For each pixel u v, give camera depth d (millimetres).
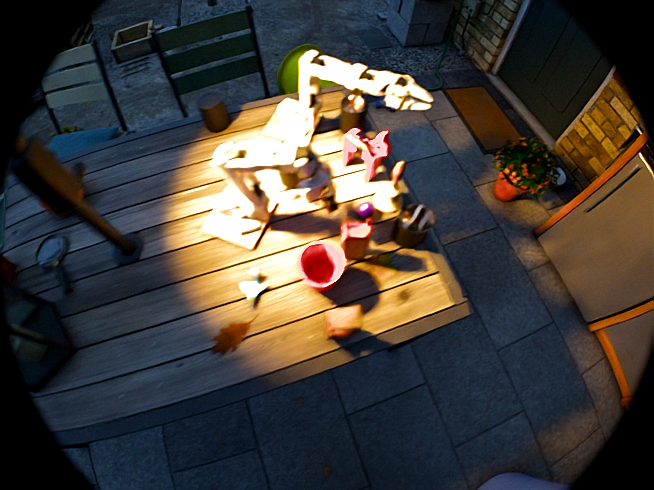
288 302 705
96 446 1124
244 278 726
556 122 1936
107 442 1139
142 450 1141
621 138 1446
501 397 1293
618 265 1168
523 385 1316
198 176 854
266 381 628
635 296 1104
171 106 2029
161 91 2105
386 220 819
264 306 699
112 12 2779
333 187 660
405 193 854
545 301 1501
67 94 1158
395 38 2512
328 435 1213
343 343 669
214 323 677
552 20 1637
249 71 1268
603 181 1175
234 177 594
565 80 1746
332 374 1324
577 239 1358
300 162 538
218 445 1175
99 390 597
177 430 1189
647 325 1076
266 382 627
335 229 795
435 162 1877
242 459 1157
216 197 825
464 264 1577
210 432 1195
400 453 1189
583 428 1221
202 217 796
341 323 539
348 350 663
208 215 799
